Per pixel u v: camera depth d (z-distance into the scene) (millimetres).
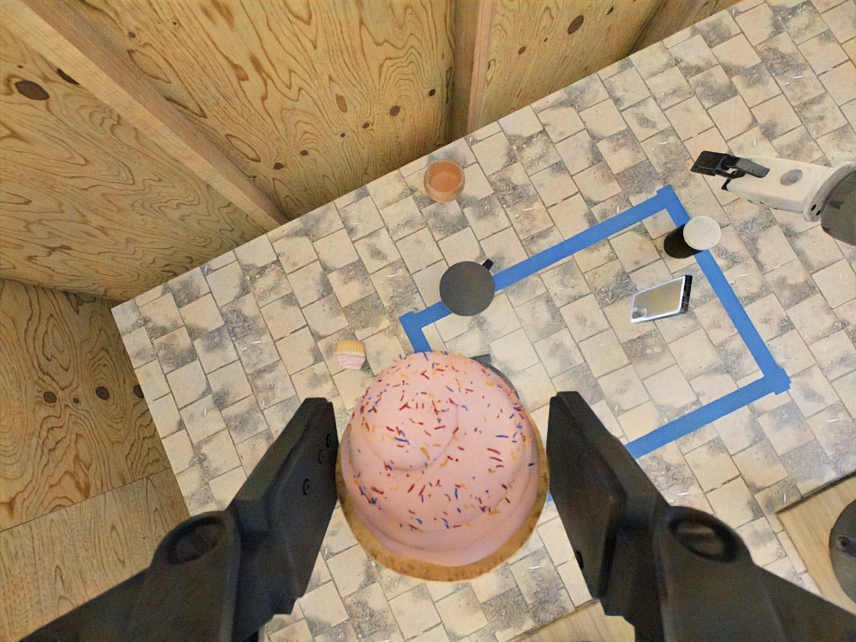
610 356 729
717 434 705
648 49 791
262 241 787
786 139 757
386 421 85
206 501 736
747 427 704
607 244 752
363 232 778
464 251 764
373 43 695
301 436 84
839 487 677
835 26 777
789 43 778
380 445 82
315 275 774
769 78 772
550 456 101
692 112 772
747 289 730
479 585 697
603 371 727
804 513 675
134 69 557
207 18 540
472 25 670
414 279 763
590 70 1084
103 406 952
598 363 729
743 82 774
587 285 746
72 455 829
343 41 665
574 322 739
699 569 51
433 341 748
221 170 730
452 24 731
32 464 748
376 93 814
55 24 416
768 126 762
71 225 793
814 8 783
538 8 786
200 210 925
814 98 763
